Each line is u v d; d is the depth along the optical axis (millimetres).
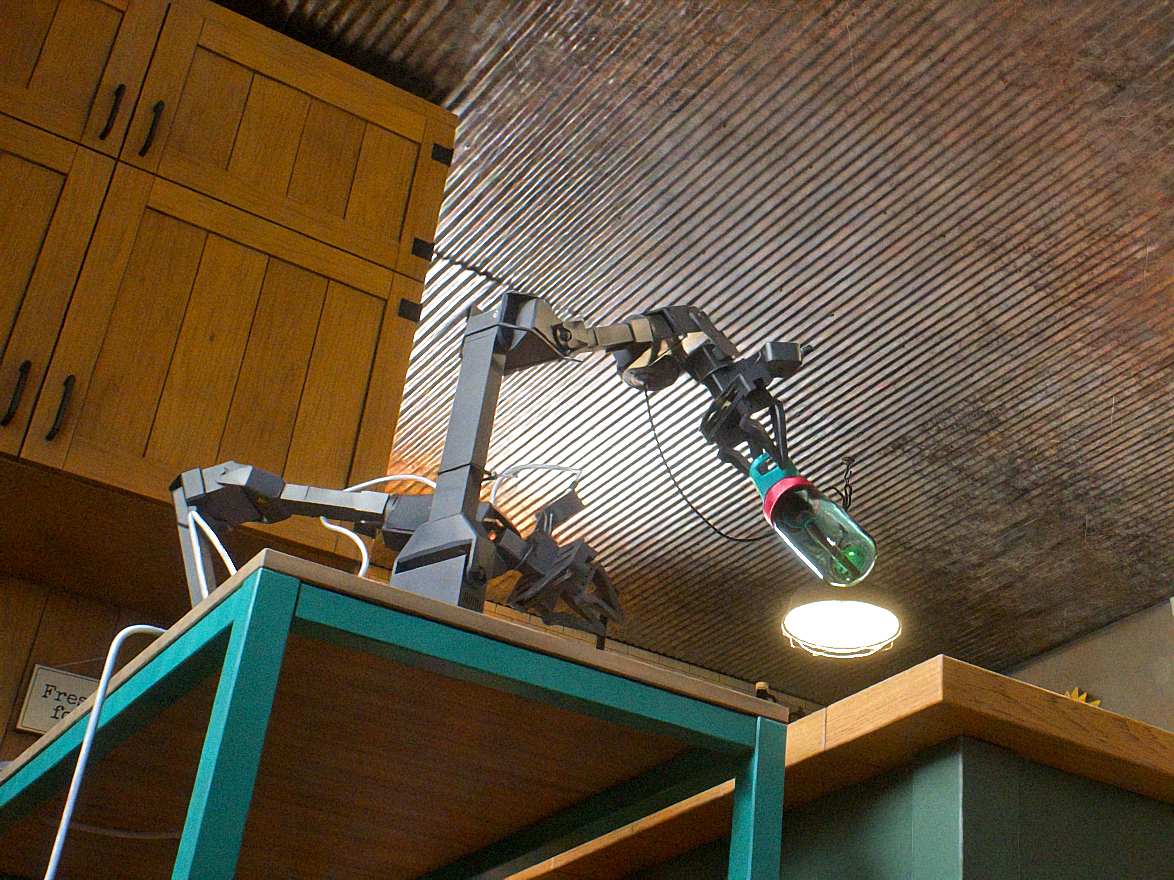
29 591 3118
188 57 3246
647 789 1596
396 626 1313
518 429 4762
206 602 1339
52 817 1761
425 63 3533
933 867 1457
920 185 3836
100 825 1781
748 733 1479
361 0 3375
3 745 2984
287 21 3430
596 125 3677
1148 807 1615
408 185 3452
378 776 1640
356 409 3166
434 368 4507
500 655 1359
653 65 3521
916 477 4946
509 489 5054
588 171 3806
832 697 6351
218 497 2083
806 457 4858
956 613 5725
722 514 5157
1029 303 4207
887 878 1515
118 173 3056
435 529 1636
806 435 4754
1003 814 1483
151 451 2888
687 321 2068
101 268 2961
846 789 1609
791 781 1604
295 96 3371
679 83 3561
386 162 3442
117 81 3131
